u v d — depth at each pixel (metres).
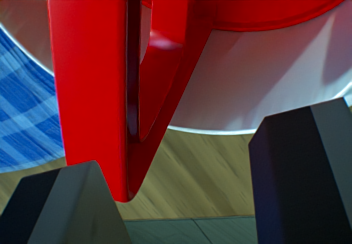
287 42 0.228
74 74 0.151
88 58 0.146
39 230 0.053
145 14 0.246
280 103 0.208
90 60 0.146
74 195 0.057
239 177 0.339
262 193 0.051
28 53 0.217
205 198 0.363
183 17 0.208
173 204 0.378
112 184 0.182
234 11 0.239
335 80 0.191
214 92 0.226
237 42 0.239
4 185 0.429
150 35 0.218
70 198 0.057
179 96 0.222
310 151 0.052
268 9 0.234
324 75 0.199
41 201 0.058
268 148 0.055
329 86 0.193
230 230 2.019
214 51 0.238
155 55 0.219
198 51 0.235
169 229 2.131
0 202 0.449
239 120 0.213
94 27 0.138
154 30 0.216
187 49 0.234
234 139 0.319
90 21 0.137
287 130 0.057
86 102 0.157
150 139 0.210
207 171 0.344
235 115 0.216
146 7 0.248
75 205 0.055
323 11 0.222
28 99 0.348
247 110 0.215
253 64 0.228
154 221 2.126
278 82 0.216
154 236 2.196
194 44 0.236
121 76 0.147
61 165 0.387
